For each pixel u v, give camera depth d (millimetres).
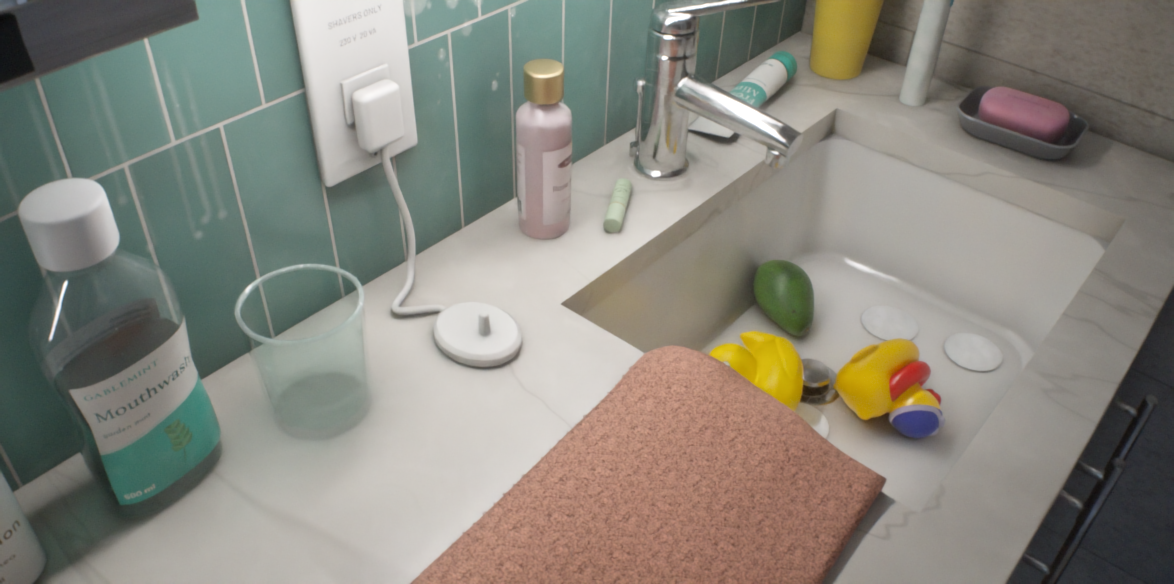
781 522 573
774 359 846
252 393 658
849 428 865
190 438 572
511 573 537
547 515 570
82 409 510
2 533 500
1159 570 1172
